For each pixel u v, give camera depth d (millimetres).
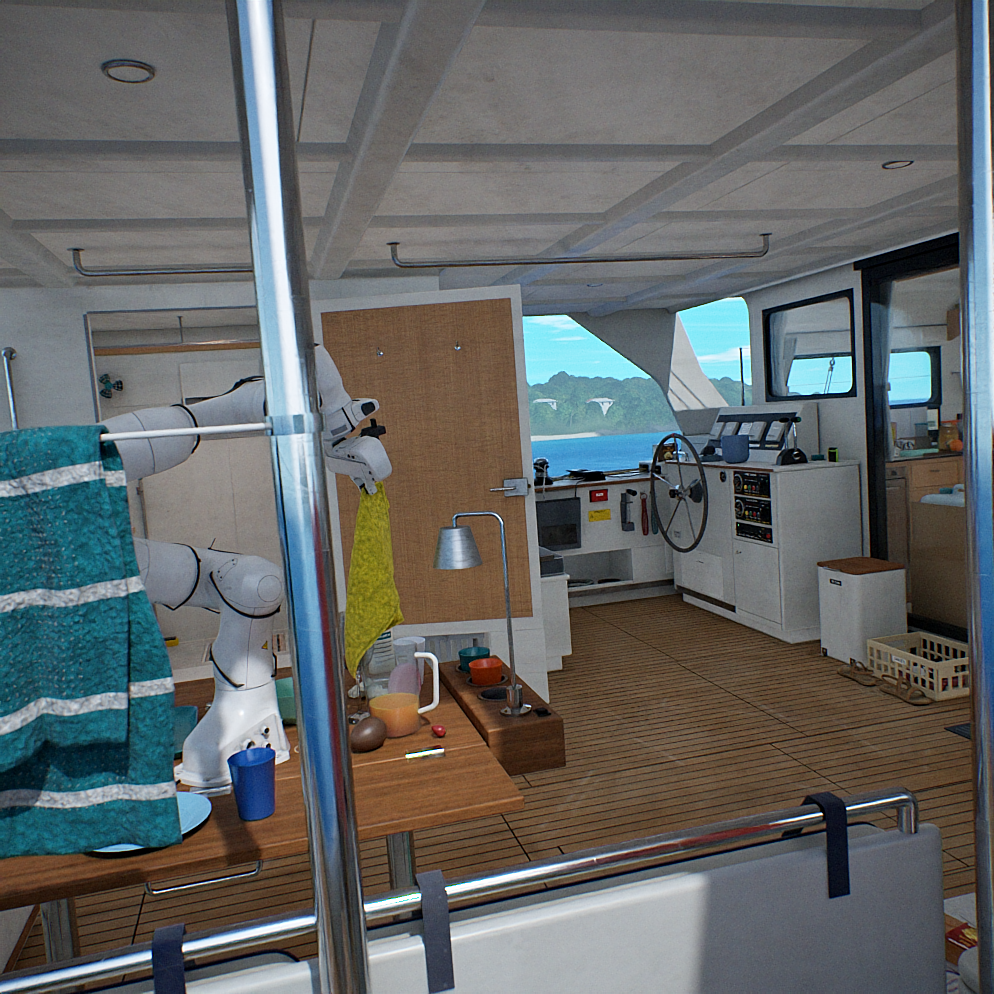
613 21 1555
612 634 5241
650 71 1872
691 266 4658
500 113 2062
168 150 2103
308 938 2364
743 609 5116
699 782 3140
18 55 1584
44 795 729
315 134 2115
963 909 1678
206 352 5749
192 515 5799
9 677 673
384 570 1761
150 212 2735
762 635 4985
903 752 3274
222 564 1626
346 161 2261
